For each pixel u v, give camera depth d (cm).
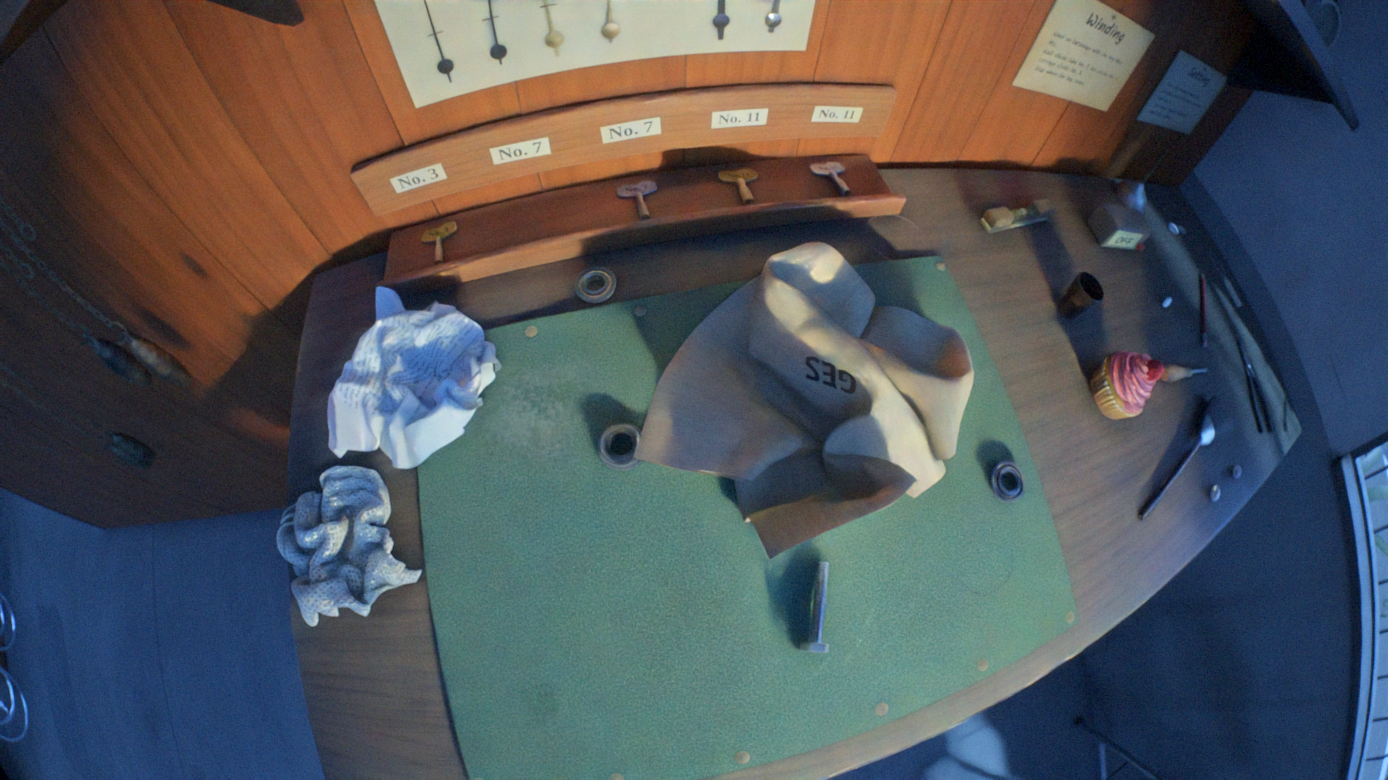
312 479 32.0
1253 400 38.3
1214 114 40.6
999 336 40.0
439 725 25.3
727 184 44.1
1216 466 34.9
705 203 42.9
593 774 24.7
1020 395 37.6
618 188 43.0
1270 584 42.8
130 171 19.3
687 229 41.3
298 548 27.7
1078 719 89.6
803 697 27.6
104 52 9.4
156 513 89.6
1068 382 38.4
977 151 49.2
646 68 34.0
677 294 39.7
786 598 30.4
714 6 29.5
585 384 36.2
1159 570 30.5
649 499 32.9
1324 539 31.0
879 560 31.5
